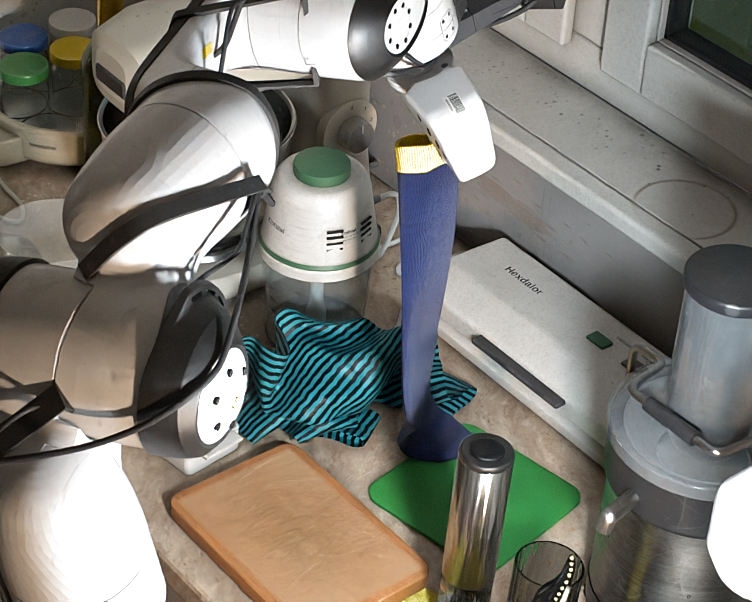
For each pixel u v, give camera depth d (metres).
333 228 2.149
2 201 2.472
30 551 1.384
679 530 1.801
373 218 2.193
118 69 2.164
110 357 1.359
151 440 1.365
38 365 1.375
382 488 2.089
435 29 1.727
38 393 1.383
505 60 2.410
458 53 2.417
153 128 1.410
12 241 2.300
